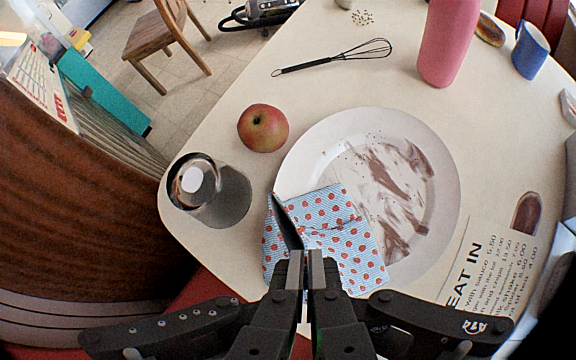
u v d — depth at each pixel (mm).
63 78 670
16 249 217
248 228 260
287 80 356
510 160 171
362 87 310
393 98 286
